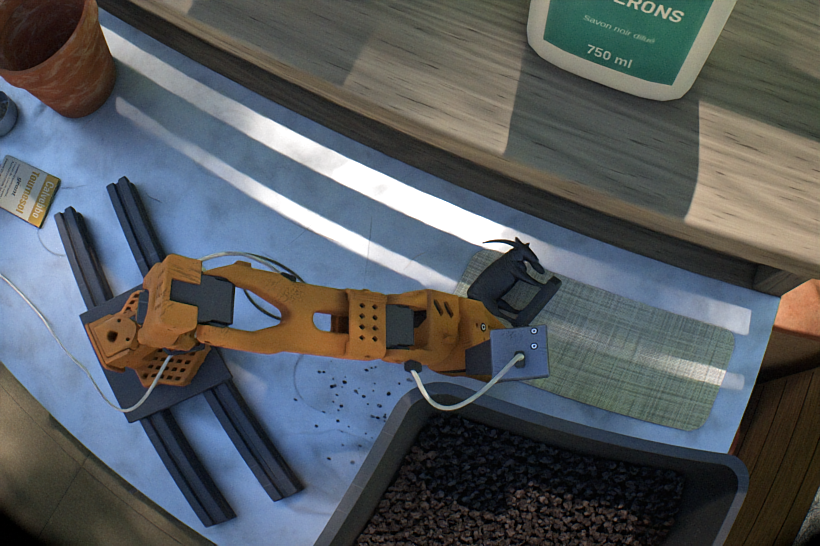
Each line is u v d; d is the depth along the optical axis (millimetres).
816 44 293
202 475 422
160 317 314
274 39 313
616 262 580
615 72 273
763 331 503
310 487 432
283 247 608
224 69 762
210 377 478
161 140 693
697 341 508
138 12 829
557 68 295
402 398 396
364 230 620
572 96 284
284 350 350
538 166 262
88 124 706
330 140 692
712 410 455
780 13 309
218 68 763
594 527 357
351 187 654
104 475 958
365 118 709
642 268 573
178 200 642
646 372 494
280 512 410
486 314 486
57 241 597
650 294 552
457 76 294
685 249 582
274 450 449
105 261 586
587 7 251
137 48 785
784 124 264
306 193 649
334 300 390
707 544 278
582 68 283
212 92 738
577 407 481
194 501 388
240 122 709
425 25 315
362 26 316
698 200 244
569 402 485
